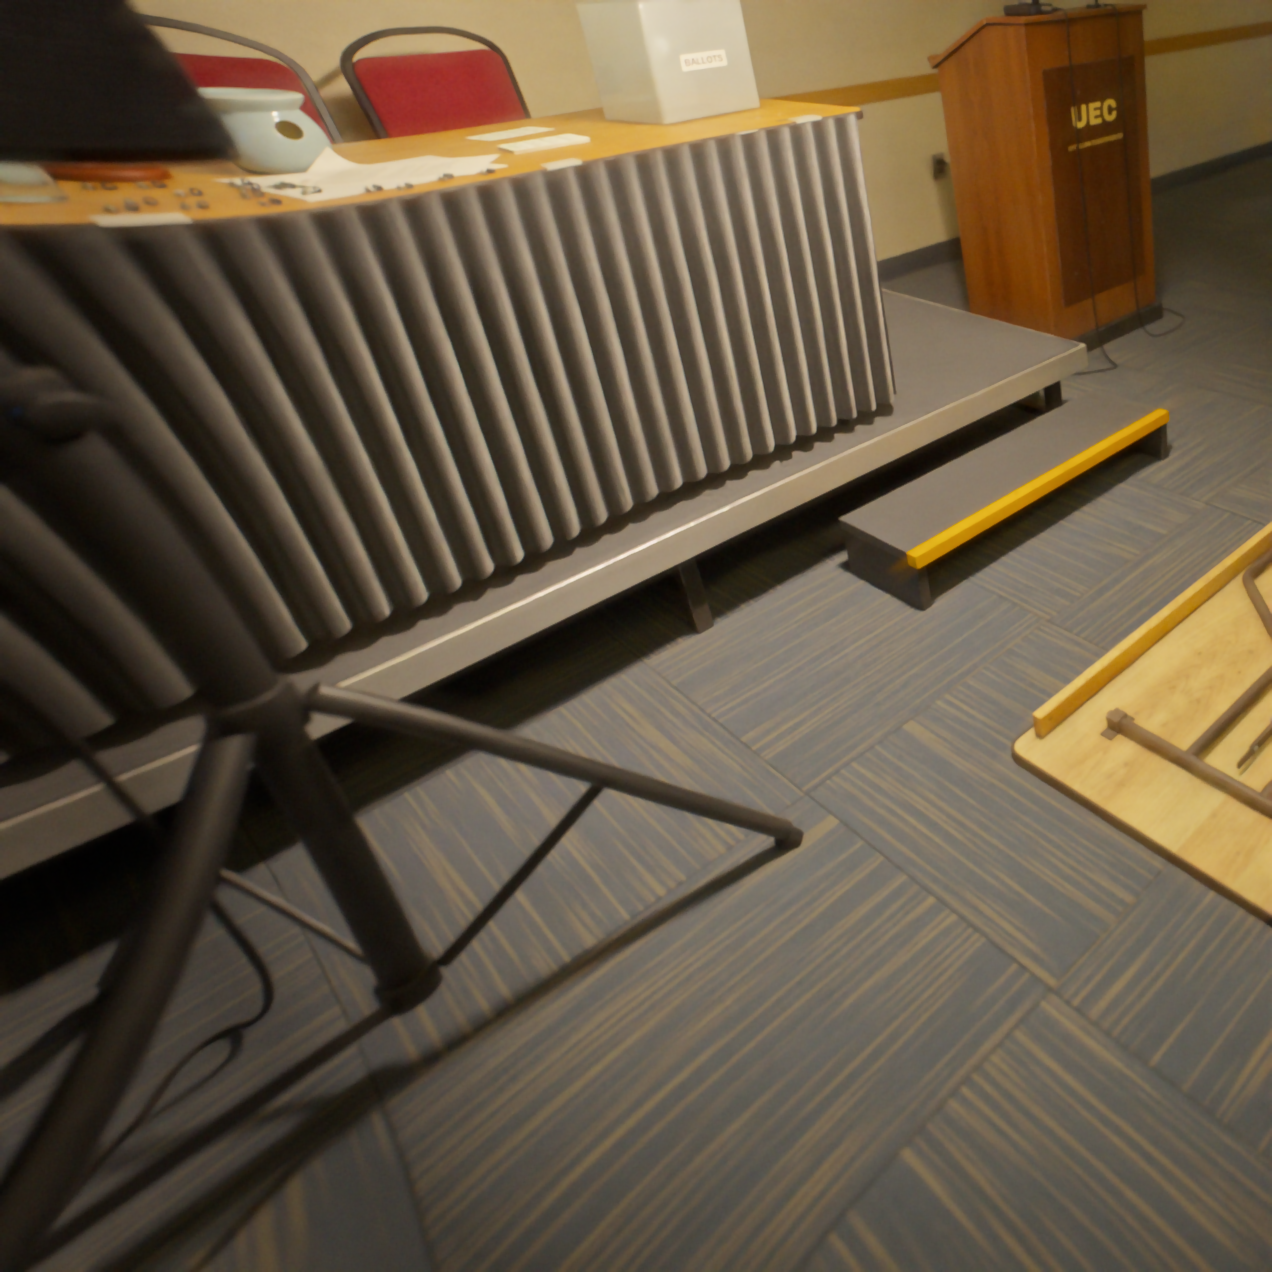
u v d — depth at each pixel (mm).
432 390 1692
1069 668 2049
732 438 2169
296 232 1492
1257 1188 1179
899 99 4374
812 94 4041
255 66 2542
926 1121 1264
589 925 1544
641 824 1725
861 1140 1246
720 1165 1233
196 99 936
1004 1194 1185
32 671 1478
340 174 1762
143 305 1418
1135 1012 1385
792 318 2181
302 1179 1310
